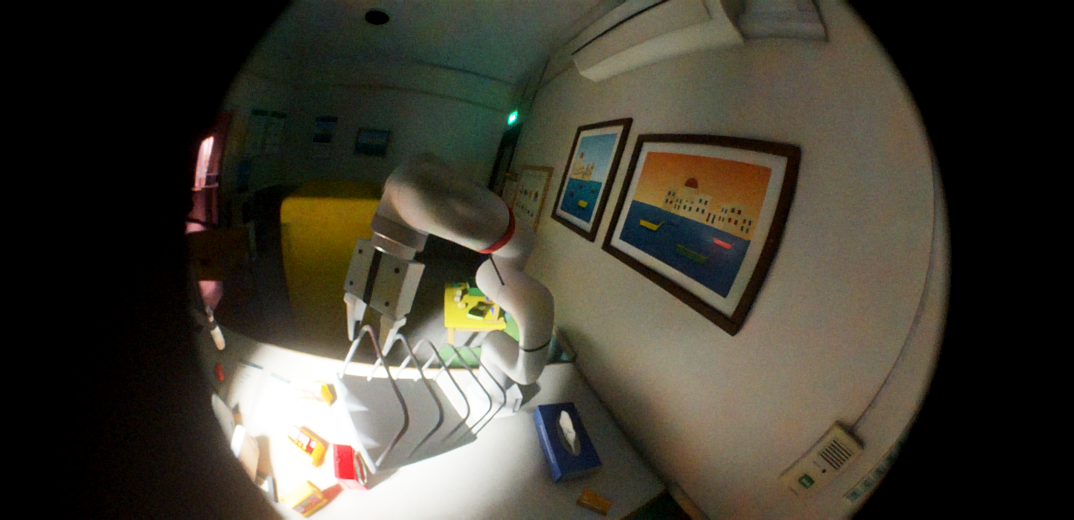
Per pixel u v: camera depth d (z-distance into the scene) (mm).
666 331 587
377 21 847
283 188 1678
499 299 398
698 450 410
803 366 266
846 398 154
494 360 498
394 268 220
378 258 211
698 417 444
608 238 817
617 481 442
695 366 491
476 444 459
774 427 275
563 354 1010
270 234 1604
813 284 280
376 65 1820
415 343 1723
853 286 199
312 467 136
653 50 582
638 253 703
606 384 756
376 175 2609
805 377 255
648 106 705
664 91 636
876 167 128
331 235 814
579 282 980
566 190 1153
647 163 695
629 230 746
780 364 312
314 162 1924
